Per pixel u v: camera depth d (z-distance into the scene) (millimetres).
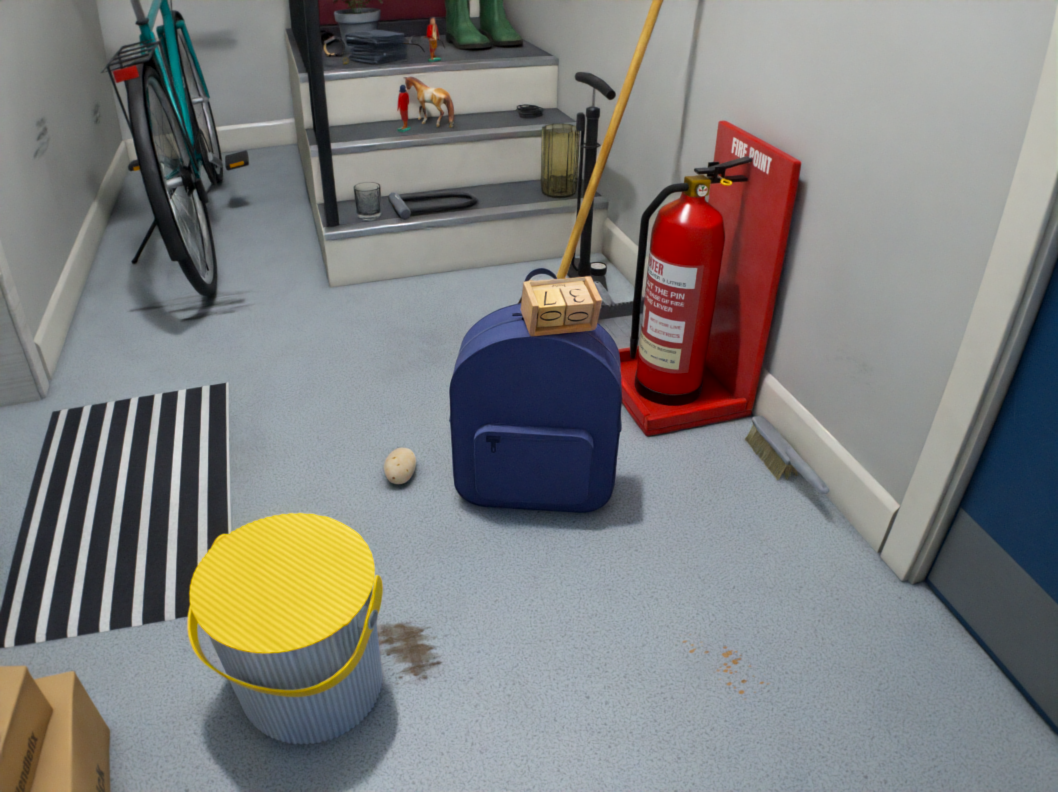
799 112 1484
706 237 1597
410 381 1932
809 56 1416
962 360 1175
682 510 1562
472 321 2181
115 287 2355
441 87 2595
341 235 2259
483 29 2948
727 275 1788
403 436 1750
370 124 2568
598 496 1525
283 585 1057
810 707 1179
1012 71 988
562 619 1333
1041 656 1121
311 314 2208
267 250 2571
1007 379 1129
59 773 888
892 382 1369
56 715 959
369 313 2214
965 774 1062
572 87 2592
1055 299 1023
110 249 2598
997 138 1043
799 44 1437
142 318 2188
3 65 1788
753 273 1682
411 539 1487
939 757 1090
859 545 1477
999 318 1087
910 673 1224
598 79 2031
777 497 1594
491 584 1397
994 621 1219
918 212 1232
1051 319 1036
